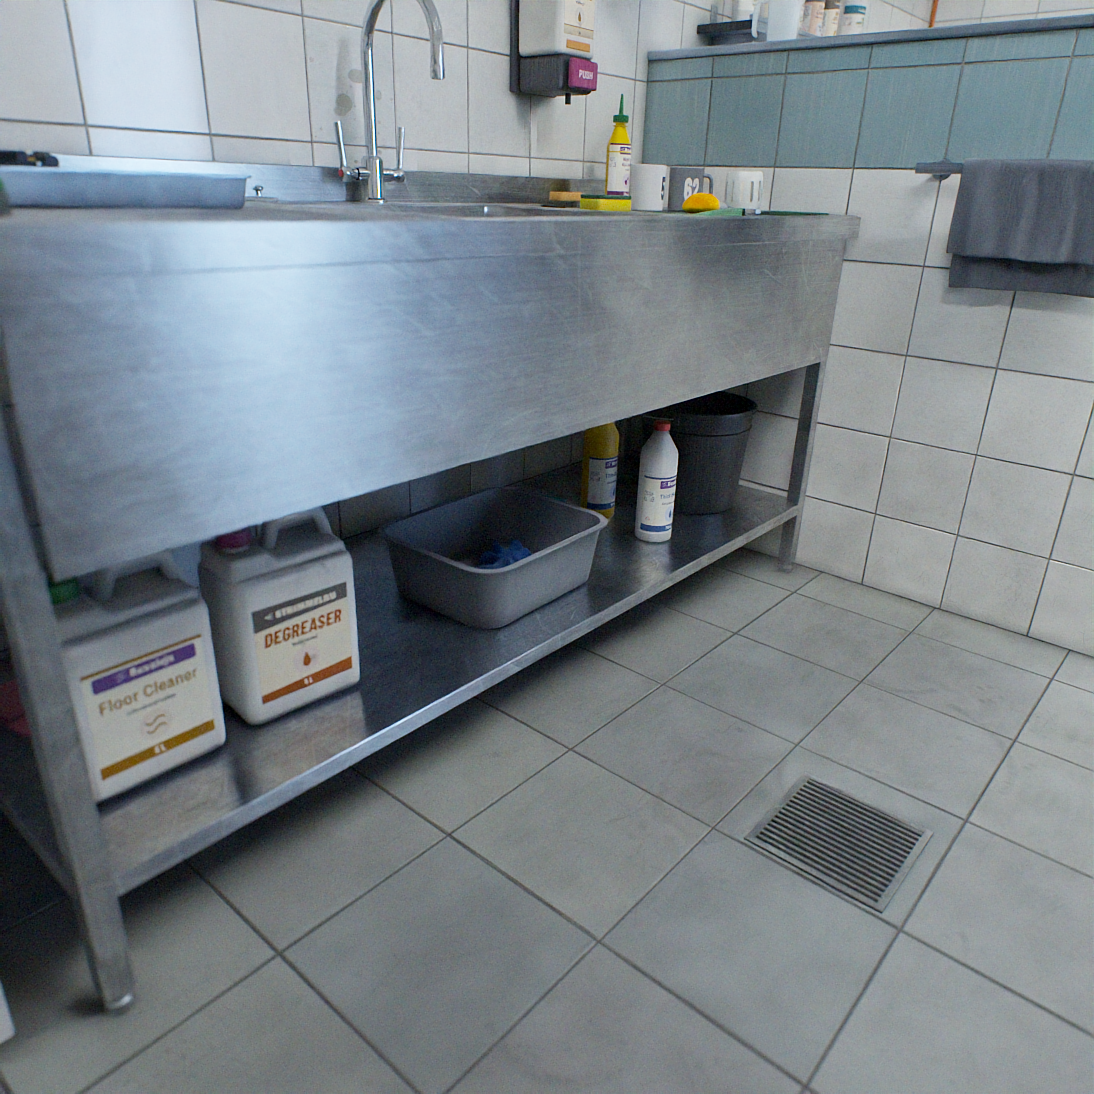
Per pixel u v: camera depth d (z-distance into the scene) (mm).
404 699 1310
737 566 2308
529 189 1994
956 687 1772
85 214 927
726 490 2095
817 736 1595
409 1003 1050
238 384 892
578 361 1313
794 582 2225
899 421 2043
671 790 1437
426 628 1520
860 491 2156
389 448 1073
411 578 1584
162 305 810
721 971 1108
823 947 1148
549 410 1293
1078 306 1741
